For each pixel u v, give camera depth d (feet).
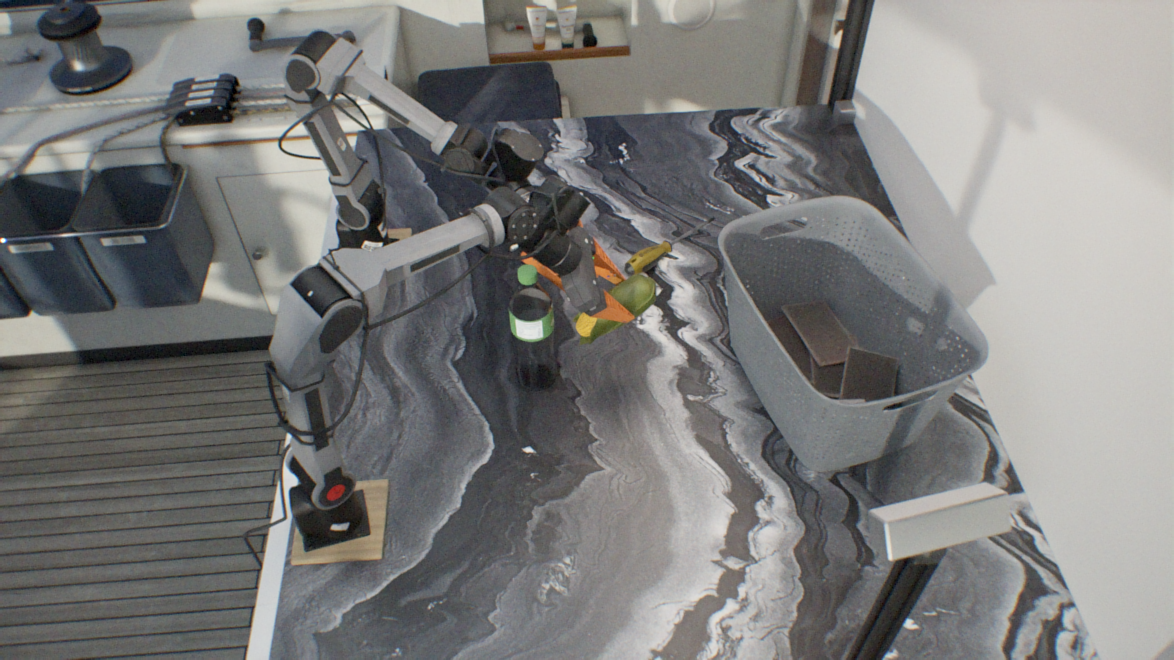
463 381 4.848
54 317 8.458
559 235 4.048
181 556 7.466
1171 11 3.073
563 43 9.150
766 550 4.136
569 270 4.164
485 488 4.391
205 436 8.301
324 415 3.632
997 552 4.101
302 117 4.573
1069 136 3.750
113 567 7.404
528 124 6.441
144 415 8.478
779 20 8.930
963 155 4.733
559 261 4.092
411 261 3.495
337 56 4.472
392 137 6.367
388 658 3.822
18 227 7.290
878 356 4.609
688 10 8.730
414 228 5.700
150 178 7.381
